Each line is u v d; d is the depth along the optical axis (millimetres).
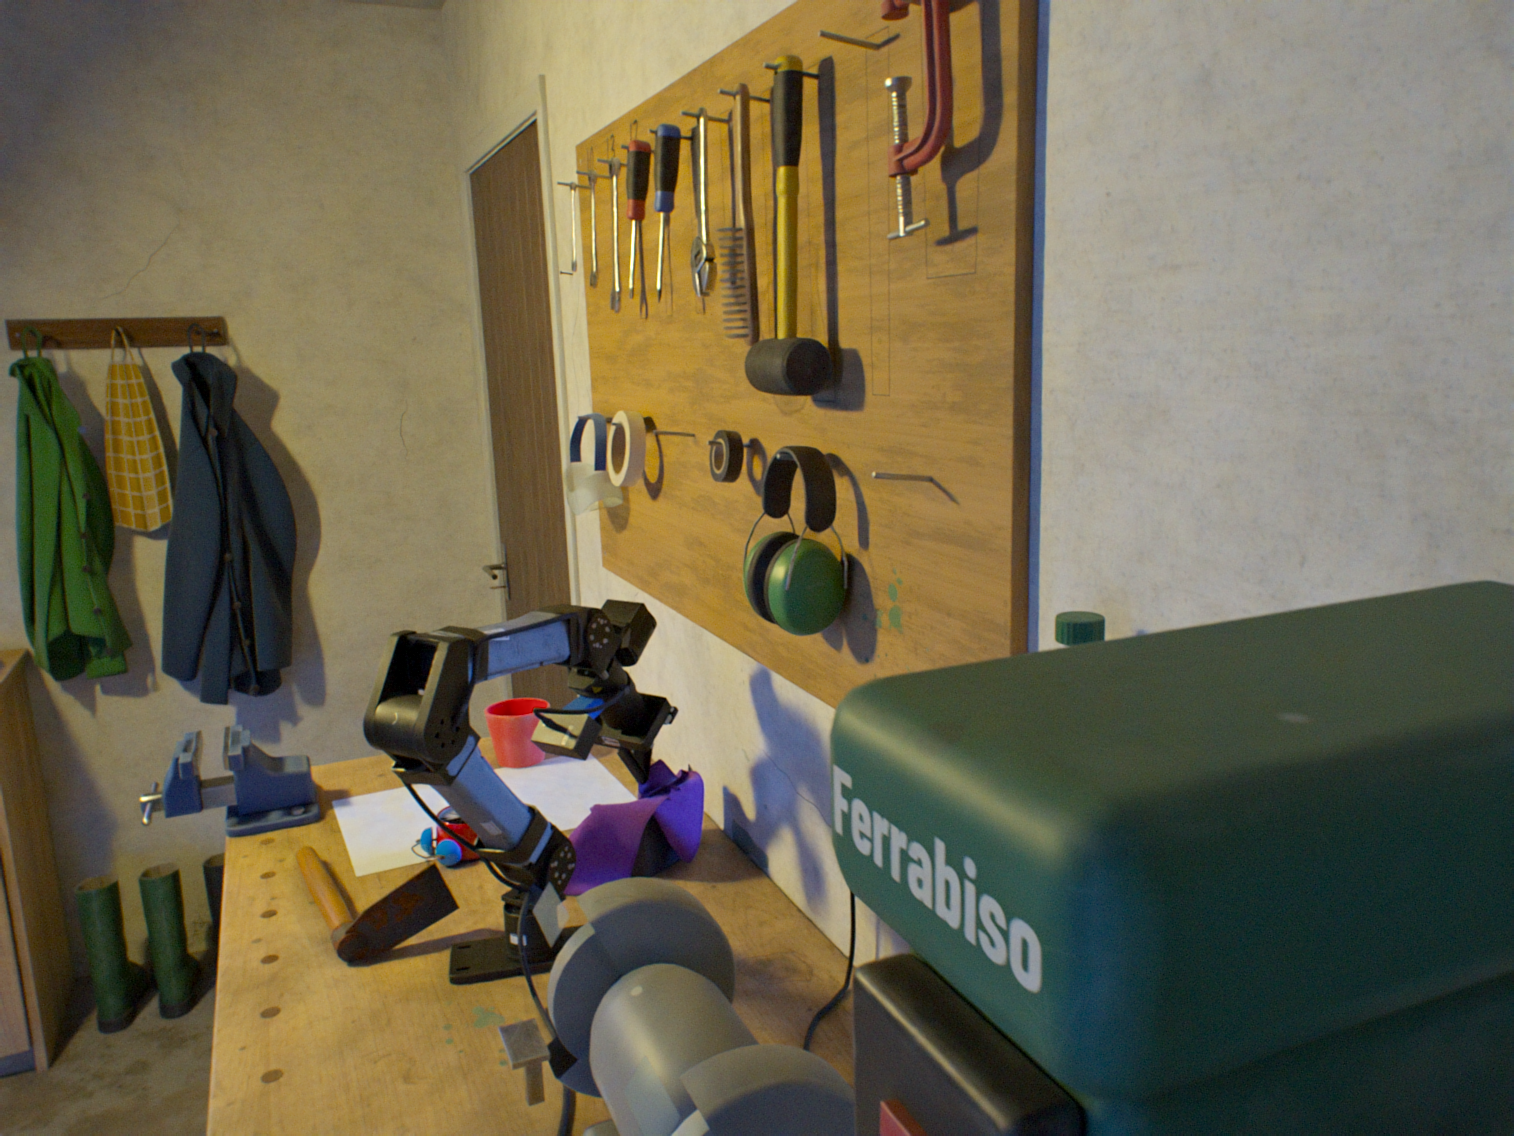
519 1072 1125
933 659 1032
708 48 1399
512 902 1313
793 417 1249
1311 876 246
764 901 1445
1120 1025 235
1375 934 258
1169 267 741
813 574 1130
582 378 2115
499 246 2680
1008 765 265
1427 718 281
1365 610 385
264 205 2910
